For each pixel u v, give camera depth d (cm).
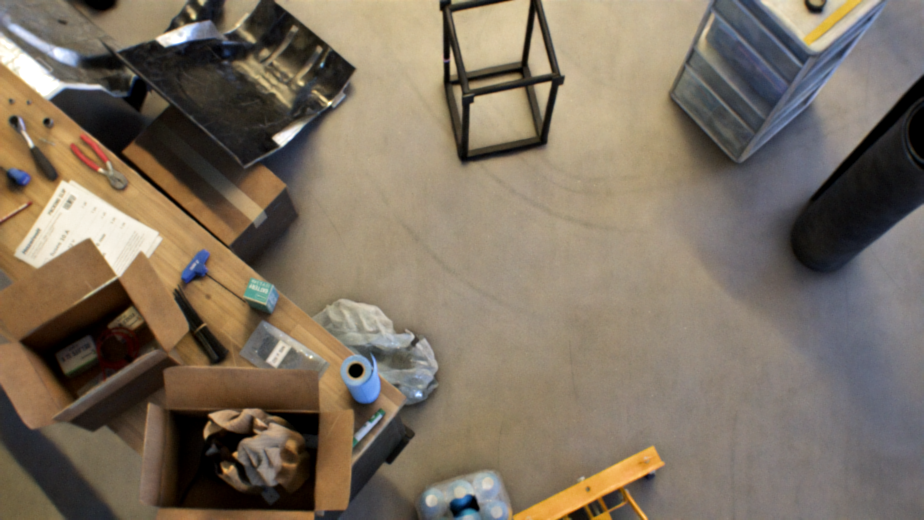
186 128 357.2
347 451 244.2
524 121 391.1
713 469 361.8
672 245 380.4
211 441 245.4
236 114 368.8
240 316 274.8
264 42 395.6
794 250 379.0
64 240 278.9
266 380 248.5
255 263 377.4
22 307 252.0
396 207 382.8
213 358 270.0
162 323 251.8
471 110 391.9
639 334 372.6
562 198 384.2
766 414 366.4
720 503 359.1
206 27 383.1
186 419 268.0
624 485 360.2
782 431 365.0
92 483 358.8
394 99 392.7
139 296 254.4
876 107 393.7
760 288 376.9
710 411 366.4
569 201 383.9
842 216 336.1
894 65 397.7
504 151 387.3
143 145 355.7
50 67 328.6
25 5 351.7
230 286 276.6
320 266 377.4
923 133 307.8
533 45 398.3
